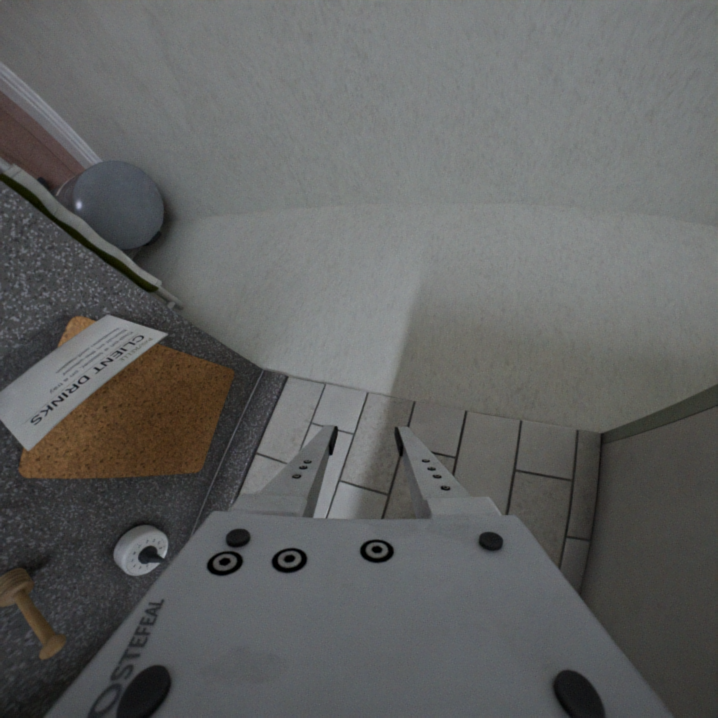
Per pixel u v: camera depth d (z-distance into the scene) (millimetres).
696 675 121
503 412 410
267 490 104
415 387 461
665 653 137
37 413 166
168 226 983
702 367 357
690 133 339
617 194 504
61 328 230
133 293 294
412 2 304
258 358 565
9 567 183
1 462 182
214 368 419
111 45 407
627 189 485
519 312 480
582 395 392
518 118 440
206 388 410
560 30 287
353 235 679
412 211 674
